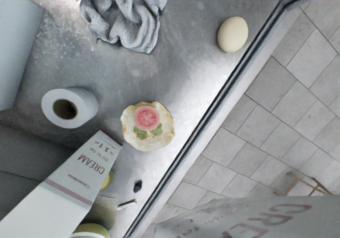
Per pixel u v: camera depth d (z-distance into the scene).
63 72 0.275
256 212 0.056
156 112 0.296
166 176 1.011
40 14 0.235
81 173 0.205
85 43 0.263
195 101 0.336
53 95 0.244
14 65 0.242
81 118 0.265
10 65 0.236
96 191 0.205
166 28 0.273
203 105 0.343
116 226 0.455
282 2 0.698
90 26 0.229
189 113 0.346
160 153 0.376
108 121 0.324
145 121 0.300
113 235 0.469
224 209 0.081
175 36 0.280
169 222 0.112
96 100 0.301
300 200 0.051
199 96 0.333
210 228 0.058
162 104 0.328
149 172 0.394
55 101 0.247
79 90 0.269
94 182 0.213
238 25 0.258
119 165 0.372
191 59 0.300
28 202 0.147
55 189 0.165
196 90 0.327
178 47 0.288
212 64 0.310
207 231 0.056
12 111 0.288
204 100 0.339
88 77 0.285
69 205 0.168
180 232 0.070
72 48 0.263
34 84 0.276
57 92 0.243
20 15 0.209
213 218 0.071
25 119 0.297
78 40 0.260
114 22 0.239
